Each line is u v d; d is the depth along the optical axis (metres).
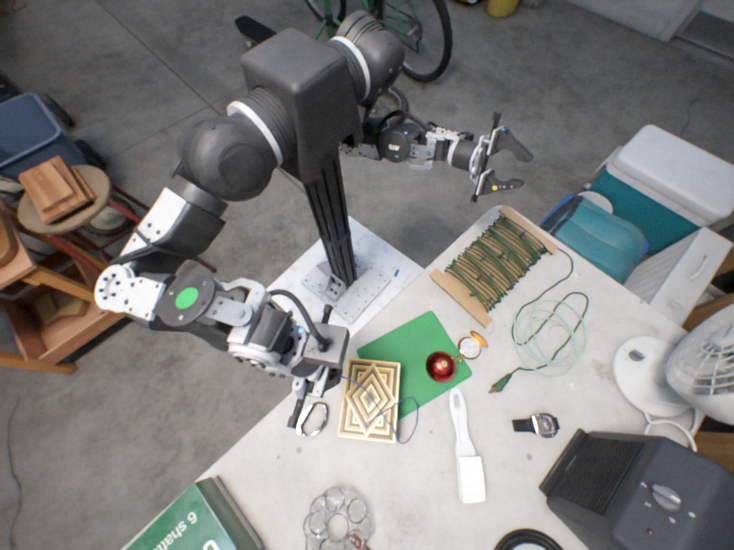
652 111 2.176
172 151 2.040
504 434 0.655
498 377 0.705
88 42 2.596
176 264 0.439
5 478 1.251
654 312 0.770
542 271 0.821
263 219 1.797
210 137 0.361
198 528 0.519
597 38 2.569
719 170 1.414
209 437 1.310
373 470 0.629
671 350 0.711
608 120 2.139
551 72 2.376
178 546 0.509
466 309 0.754
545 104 2.216
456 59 2.457
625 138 2.062
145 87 2.331
